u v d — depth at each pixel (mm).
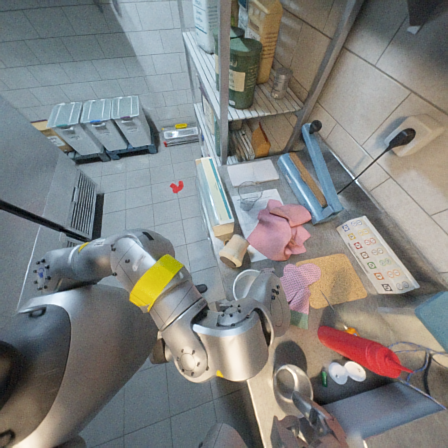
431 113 350
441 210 371
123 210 1596
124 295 315
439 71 325
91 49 1386
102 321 249
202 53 888
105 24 1291
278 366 370
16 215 879
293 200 616
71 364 202
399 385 358
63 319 216
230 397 994
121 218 1554
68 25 1246
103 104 1597
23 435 165
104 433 913
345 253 522
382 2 381
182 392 1000
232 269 491
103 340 241
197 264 1365
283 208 557
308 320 433
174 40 1473
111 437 907
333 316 439
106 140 1678
